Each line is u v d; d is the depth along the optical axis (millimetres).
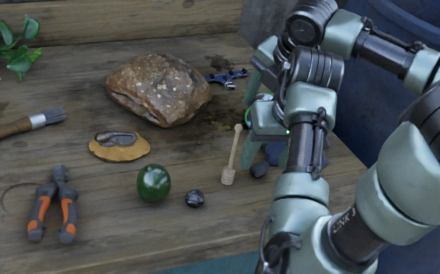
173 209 1422
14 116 1564
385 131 1783
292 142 1251
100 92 1680
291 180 1198
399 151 936
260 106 1398
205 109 1693
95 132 1566
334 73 1299
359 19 1450
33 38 1690
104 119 1605
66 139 1533
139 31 1872
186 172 1513
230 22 1970
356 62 1821
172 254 1348
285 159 1499
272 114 1394
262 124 1379
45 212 1362
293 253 1081
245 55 1905
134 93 1614
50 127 1555
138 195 1437
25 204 1370
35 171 1443
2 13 1710
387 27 1736
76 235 1330
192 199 1420
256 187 1511
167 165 1520
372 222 978
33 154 1481
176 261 1359
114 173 1475
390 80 1742
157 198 1407
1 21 1683
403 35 1709
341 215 1049
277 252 1100
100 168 1480
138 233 1358
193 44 1906
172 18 1895
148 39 1891
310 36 1461
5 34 1676
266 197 1492
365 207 982
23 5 1730
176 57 1666
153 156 1535
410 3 2168
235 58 1886
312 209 1167
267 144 1606
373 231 982
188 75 1631
